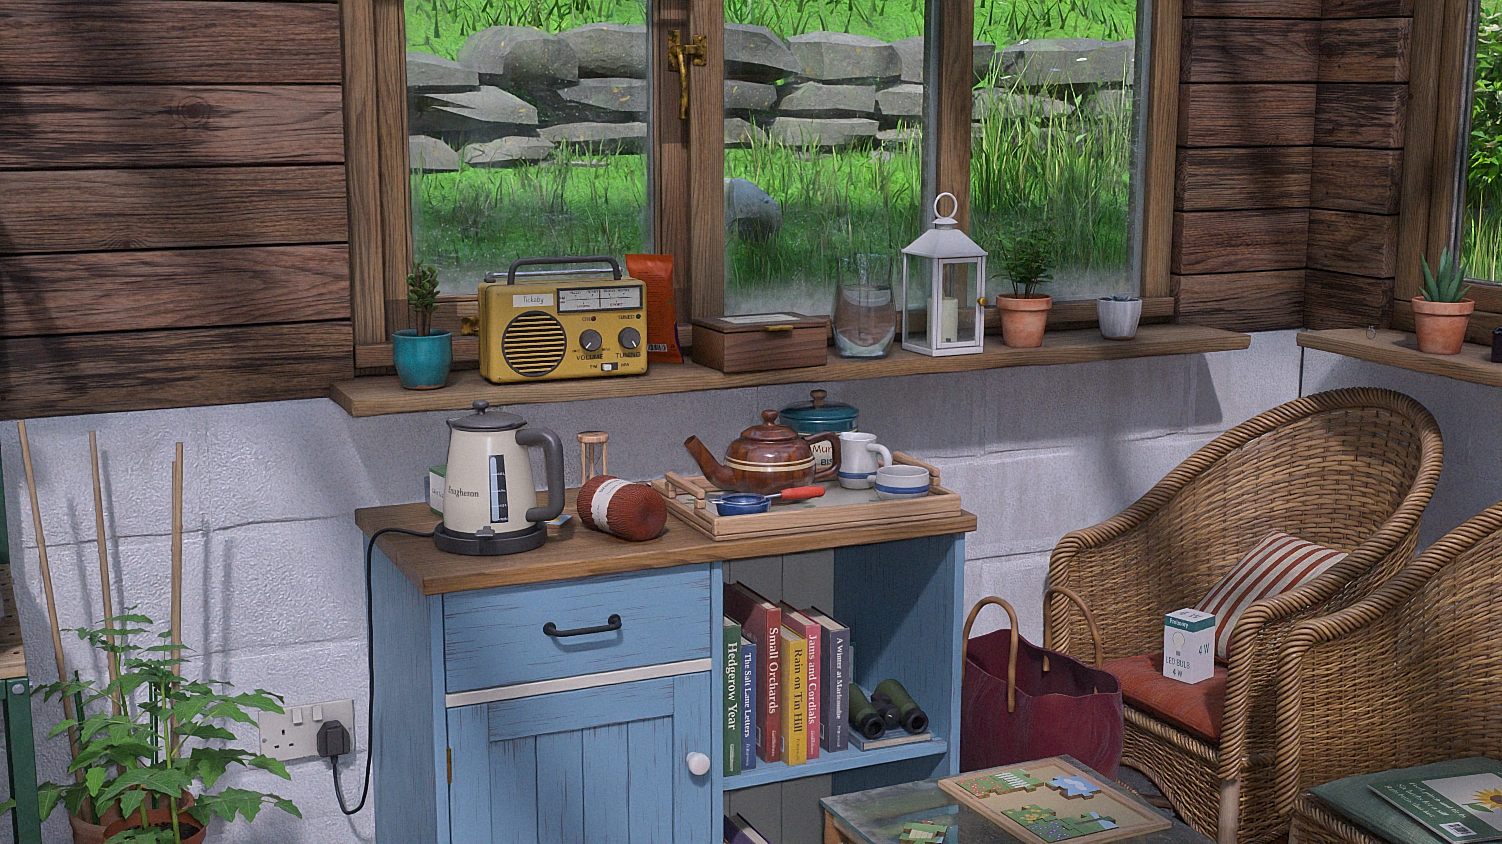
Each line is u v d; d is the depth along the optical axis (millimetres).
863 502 2801
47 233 2548
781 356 2876
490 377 2711
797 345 2885
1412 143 3261
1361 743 2816
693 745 2642
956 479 3247
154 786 2124
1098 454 3369
